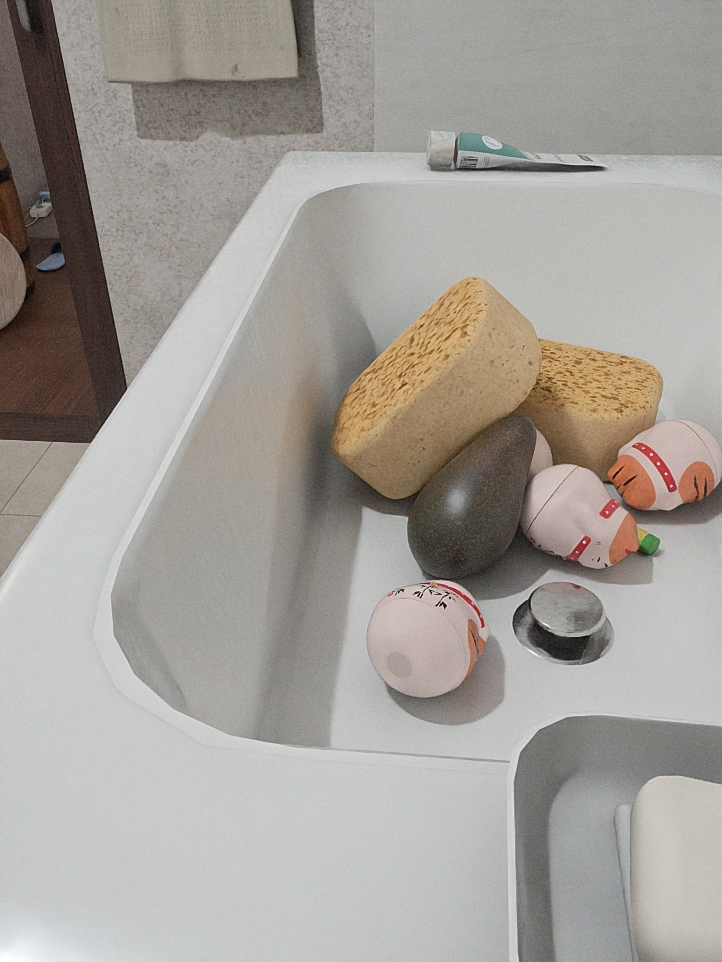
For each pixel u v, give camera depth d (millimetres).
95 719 236
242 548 419
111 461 345
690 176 683
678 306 682
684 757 207
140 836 207
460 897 193
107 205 1542
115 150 1484
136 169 1499
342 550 542
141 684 249
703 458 540
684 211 666
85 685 247
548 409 582
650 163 717
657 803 180
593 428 573
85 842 206
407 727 426
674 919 160
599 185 677
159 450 353
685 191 662
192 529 357
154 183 1510
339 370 706
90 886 196
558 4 836
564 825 203
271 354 506
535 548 541
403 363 555
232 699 385
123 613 285
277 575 474
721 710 432
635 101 879
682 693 442
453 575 495
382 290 723
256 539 443
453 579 517
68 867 200
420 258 713
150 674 296
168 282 1618
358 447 539
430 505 494
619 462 561
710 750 205
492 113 899
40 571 289
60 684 247
